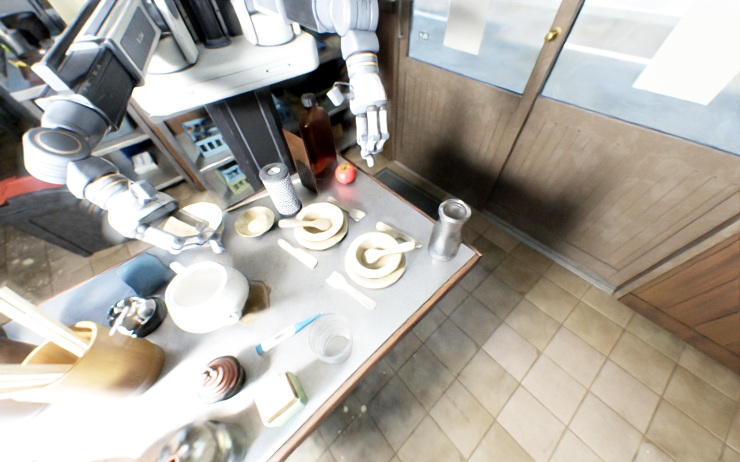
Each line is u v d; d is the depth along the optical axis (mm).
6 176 2353
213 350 476
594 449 1072
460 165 1741
